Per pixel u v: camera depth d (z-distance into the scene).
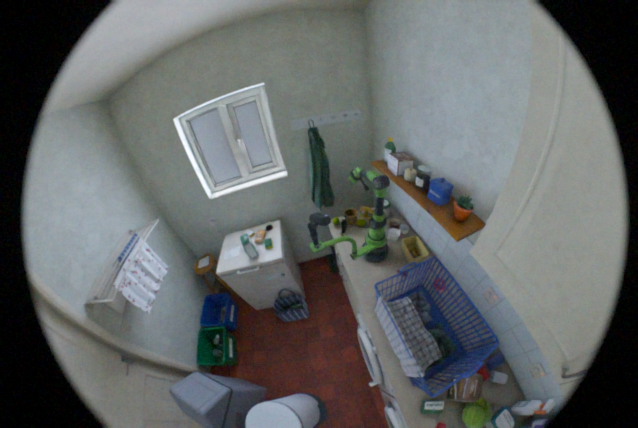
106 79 0.332
